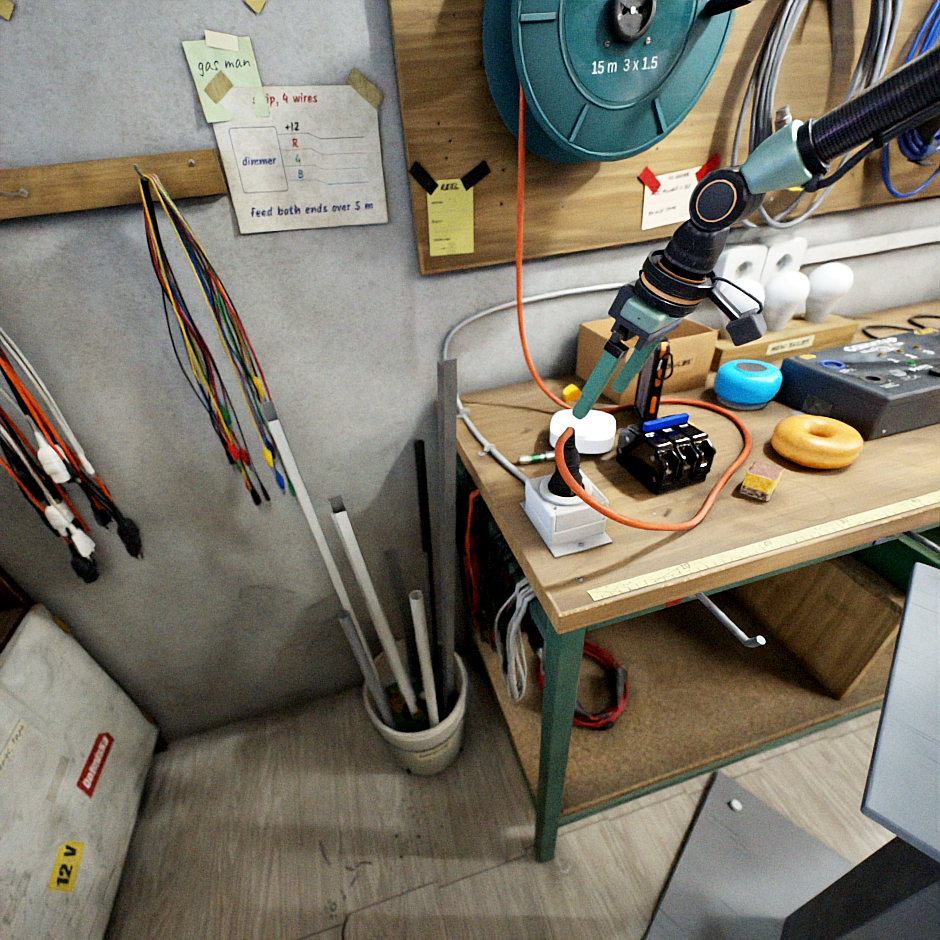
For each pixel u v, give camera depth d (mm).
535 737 944
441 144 628
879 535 505
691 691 992
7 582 818
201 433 779
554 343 857
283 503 896
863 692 956
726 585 521
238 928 891
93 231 598
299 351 747
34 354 655
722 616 471
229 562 940
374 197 654
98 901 836
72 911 777
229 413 724
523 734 952
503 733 1143
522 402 806
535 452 670
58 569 850
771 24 621
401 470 925
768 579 1055
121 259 621
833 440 557
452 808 1022
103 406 716
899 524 503
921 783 354
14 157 542
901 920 517
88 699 925
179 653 1043
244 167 599
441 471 614
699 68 538
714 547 486
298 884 938
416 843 975
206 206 613
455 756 1098
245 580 976
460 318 786
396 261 711
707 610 1154
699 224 385
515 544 526
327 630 1127
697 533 505
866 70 670
